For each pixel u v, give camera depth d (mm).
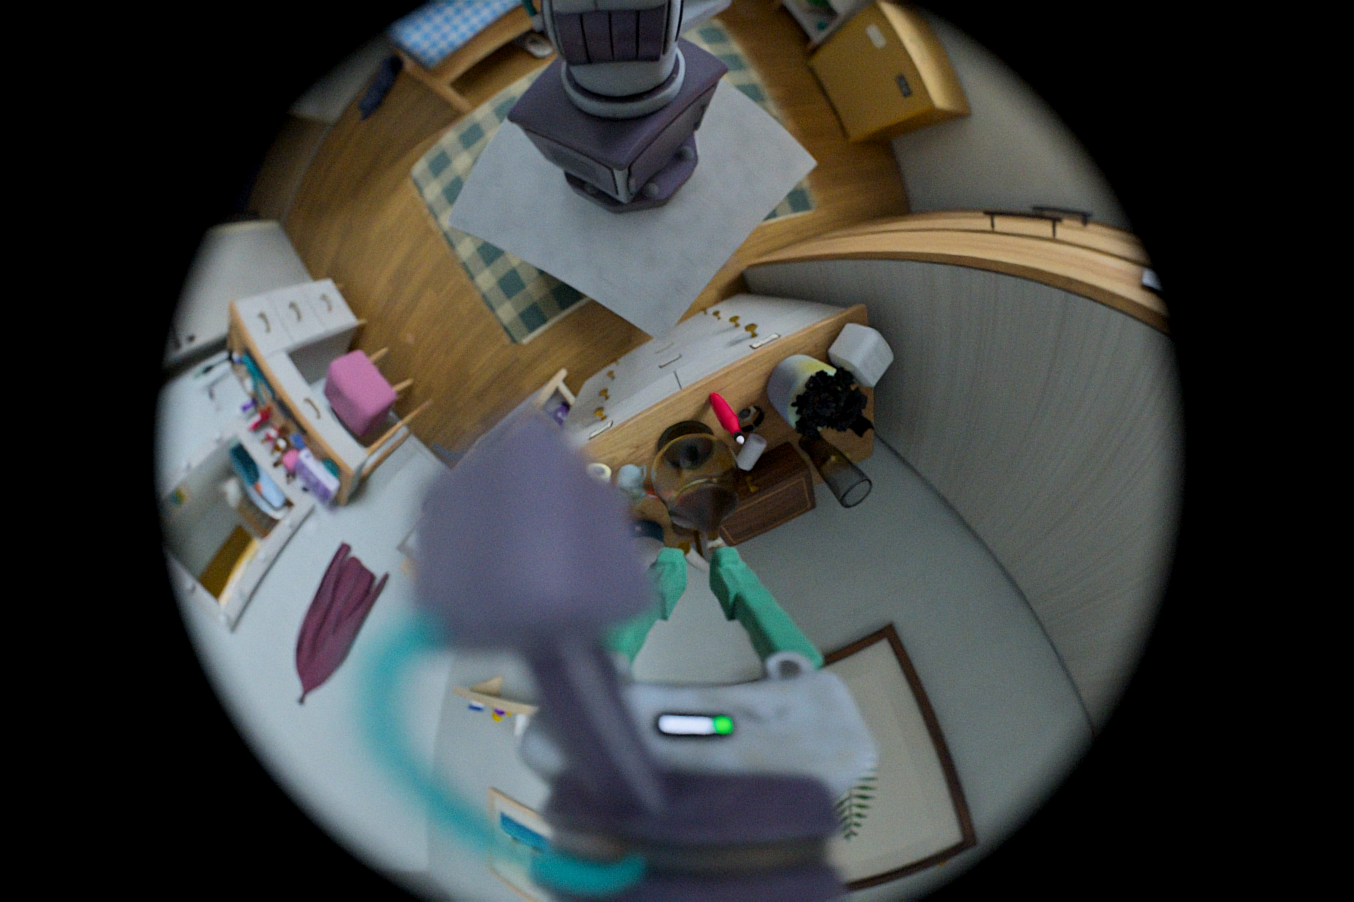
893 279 330
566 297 1014
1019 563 201
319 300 439
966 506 359
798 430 413
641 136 139
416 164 390
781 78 351
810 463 637
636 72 67
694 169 264
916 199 641
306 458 440
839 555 542
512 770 363
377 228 508
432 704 598
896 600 388
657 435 532
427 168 431
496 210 277
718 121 220
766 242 937
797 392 395
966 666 197
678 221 345
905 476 563
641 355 973
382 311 787
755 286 996
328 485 527
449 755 403
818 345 441
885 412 591
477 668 767
